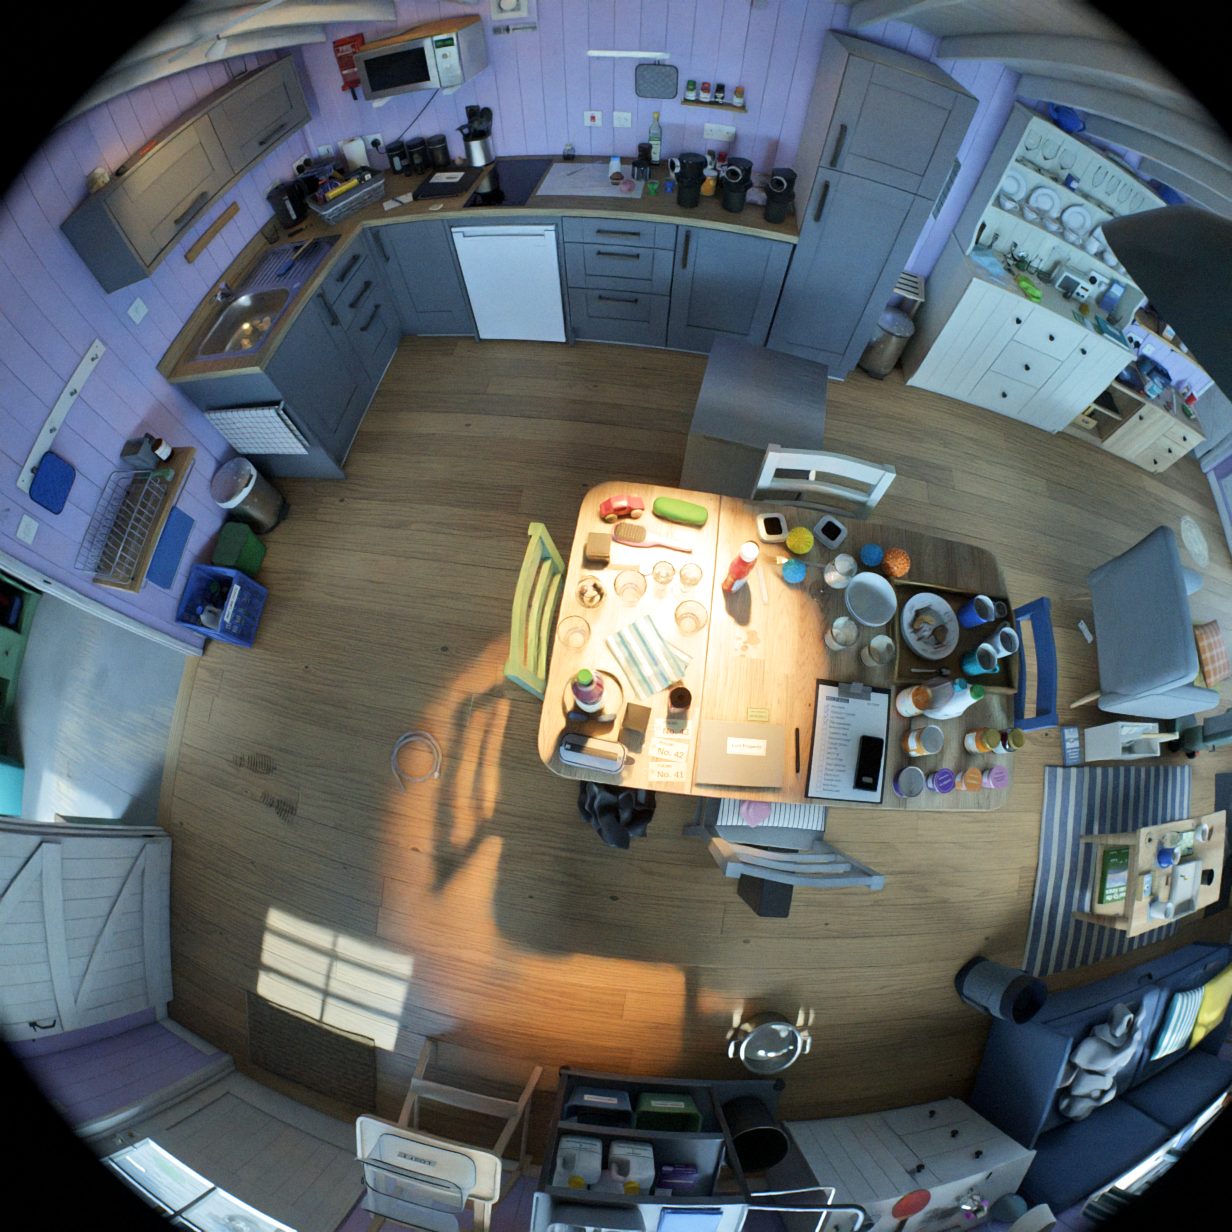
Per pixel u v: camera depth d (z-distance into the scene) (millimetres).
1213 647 1769
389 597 2206
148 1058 1082
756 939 1824
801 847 1521
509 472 2407
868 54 1012
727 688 1372
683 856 1925
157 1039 1256
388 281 2218
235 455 2134
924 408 2642
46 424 967
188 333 1562
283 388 1731
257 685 2058
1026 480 2535
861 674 1392
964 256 1900
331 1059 1546
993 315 2015
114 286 1030
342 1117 1442
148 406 1482
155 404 1519
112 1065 862
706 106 1612
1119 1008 1206
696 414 1706
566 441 2467
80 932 1067
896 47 1140
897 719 1356
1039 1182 797
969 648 1417
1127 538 2470
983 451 2576
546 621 1511
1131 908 1412
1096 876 1727
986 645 1327
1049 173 1387
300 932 1736
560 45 1390
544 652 1484
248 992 1601
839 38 1087
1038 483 2536
